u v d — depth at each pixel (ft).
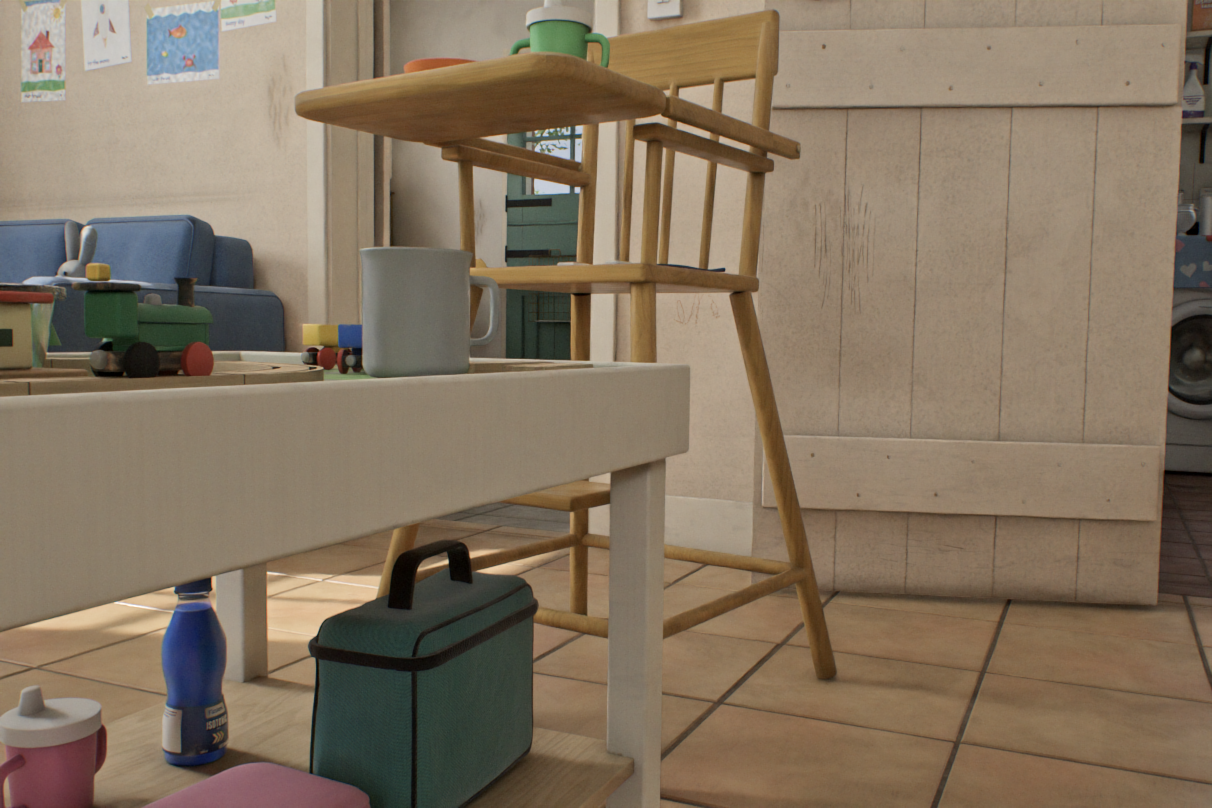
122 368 1.920
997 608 7.231
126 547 1.510
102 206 11.430
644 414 3.208
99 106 11.362
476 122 4.575
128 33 11.127
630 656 3.490
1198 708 5.313
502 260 21.105
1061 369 7.228
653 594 3.493
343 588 7.471
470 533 9.596
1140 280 7.126
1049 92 7.049
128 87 11.175
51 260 10.424
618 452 3.046
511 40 20.738
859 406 7.413
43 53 11.654
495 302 2.877
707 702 5.277
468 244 5.147
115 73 11.239
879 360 7.375
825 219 7.355
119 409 1.489
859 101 7.204
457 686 2.973
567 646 6.180
